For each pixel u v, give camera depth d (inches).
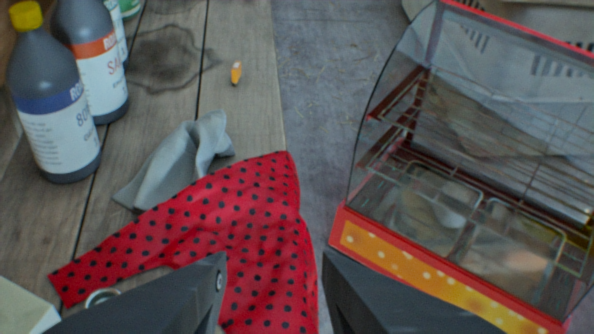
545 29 62.47
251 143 28.67
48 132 23.19
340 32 105.75
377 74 94.65
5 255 22.25
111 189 25.62
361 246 61.36
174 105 30.92
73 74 22.63
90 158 25.64
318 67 95.39
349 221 60.88
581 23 62.31
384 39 104.57
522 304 51.61
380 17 111.84
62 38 25.14
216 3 41.22
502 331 3.21
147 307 3.71
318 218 68.35
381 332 3.46
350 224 60.95
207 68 34.04
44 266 21.98
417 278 58.32
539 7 60.98
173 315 3.59
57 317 16.94
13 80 21.47
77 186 25.65
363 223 59.74
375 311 3.70
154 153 26.17
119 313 3.55
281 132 29.48
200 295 4.39
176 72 33.56
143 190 24.22
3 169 32.13
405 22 110.78
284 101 87.07
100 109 28.35
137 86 32.24
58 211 24.36
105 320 3.40
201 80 33.02
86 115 24.43
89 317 3.43
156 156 25.21
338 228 62.38
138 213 24.55
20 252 22.44
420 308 3.72
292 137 80.26
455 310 3.64
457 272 54.74
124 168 26.77
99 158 26.59
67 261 22.26
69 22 24.75
